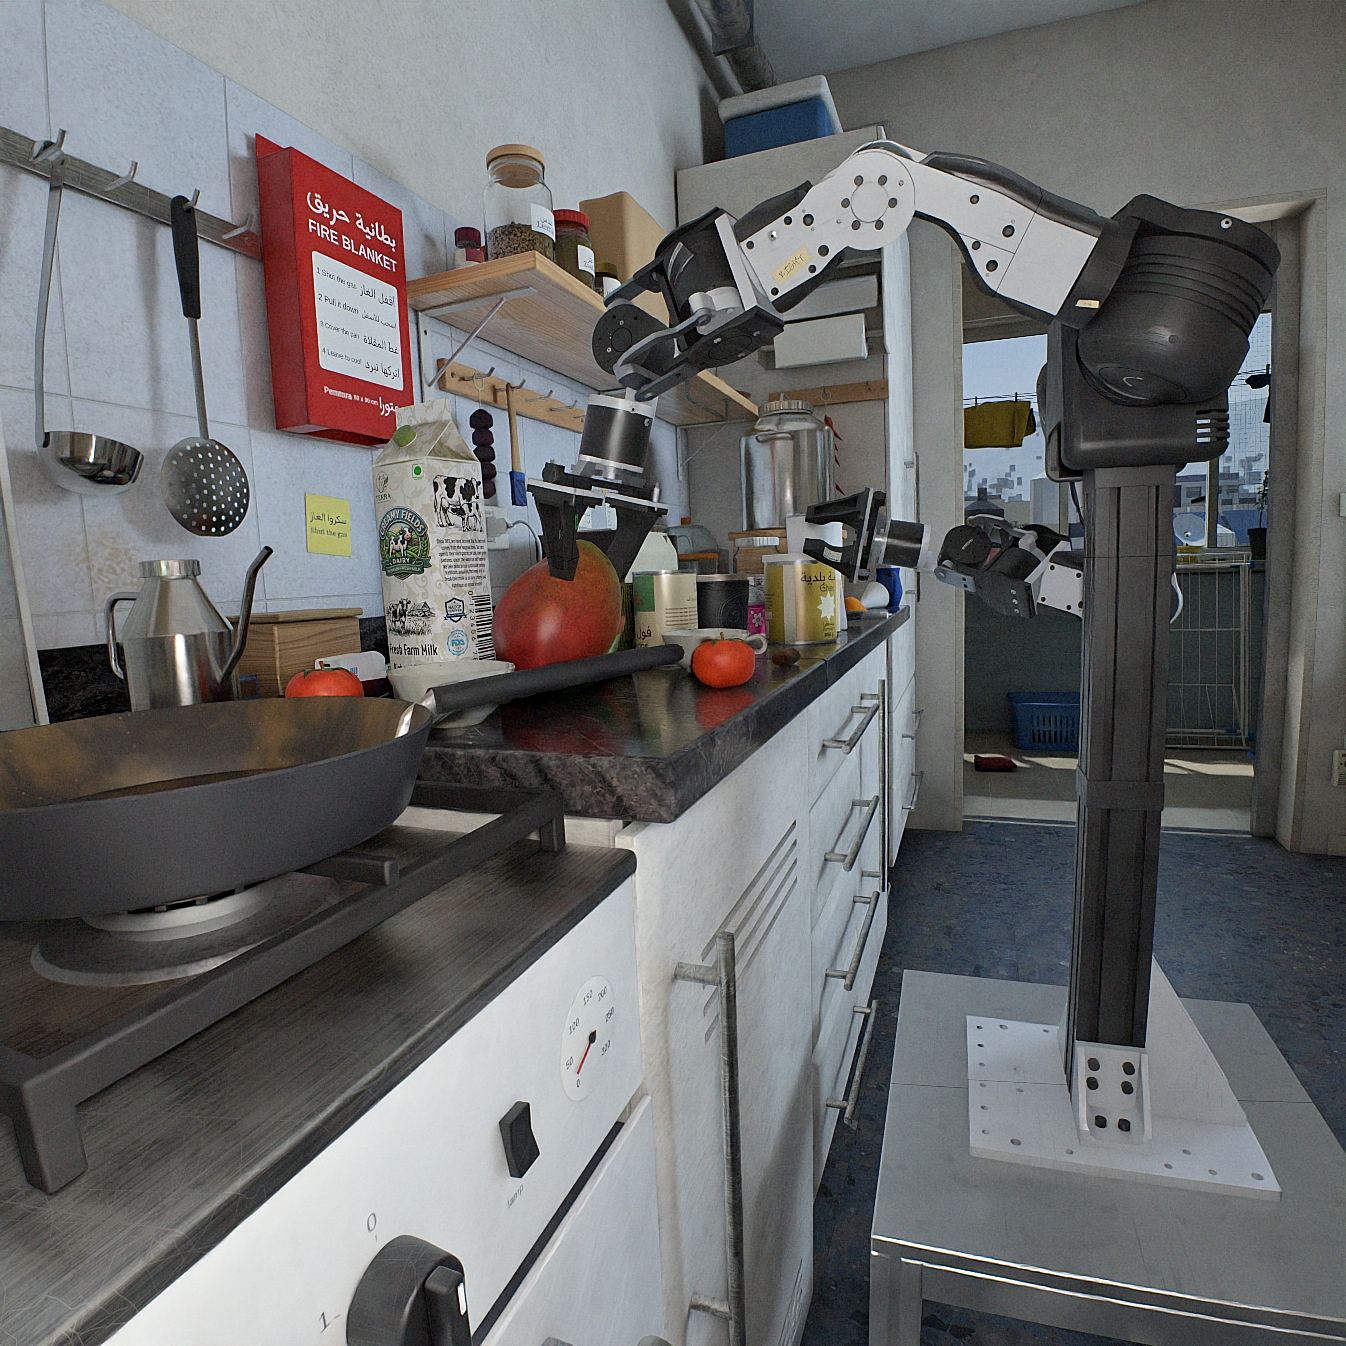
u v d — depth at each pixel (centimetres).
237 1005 24.4
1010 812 307.4
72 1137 19.4
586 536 132.6
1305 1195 59.4
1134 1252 56.0
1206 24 224.5
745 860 65.6
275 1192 20.5
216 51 81.9
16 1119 18.7
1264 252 45.0
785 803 79.3
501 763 48.0
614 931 42.1
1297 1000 164.9
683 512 220.7
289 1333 21.4
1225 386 48.7
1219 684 404.2
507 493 137.5
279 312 87.4
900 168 46.7
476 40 127.0
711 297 56.7
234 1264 19.8
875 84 262.6
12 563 60.9
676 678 78.4
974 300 423.2
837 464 208.5
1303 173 221.5
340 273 91.4
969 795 333.0
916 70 257.1
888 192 47.7
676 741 48.7
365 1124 24.5
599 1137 40.4
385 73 107.1
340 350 91.8
